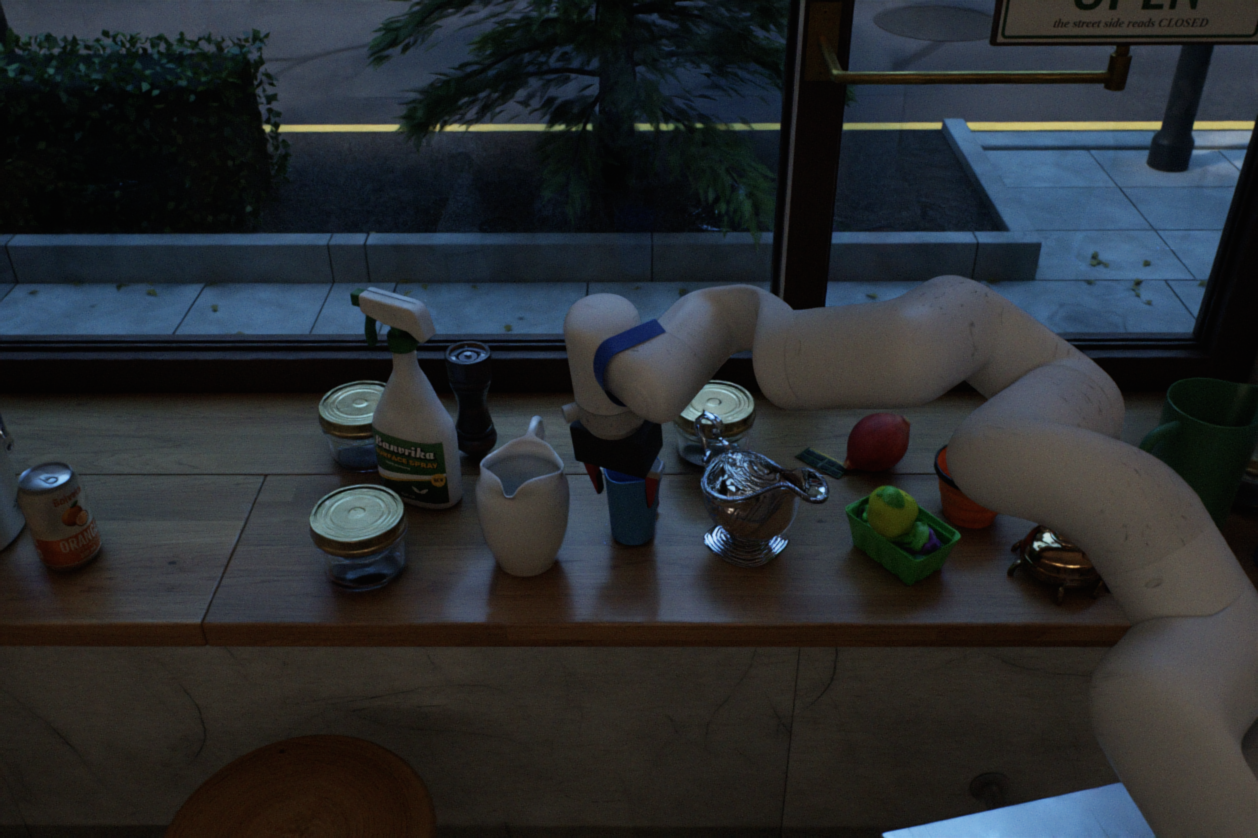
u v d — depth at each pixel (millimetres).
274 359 1617
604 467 1257
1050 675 1679
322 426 1457
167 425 1579
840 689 1698
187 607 1287
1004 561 1340
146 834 1897
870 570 1329
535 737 1760
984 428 836
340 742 1453
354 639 1277
